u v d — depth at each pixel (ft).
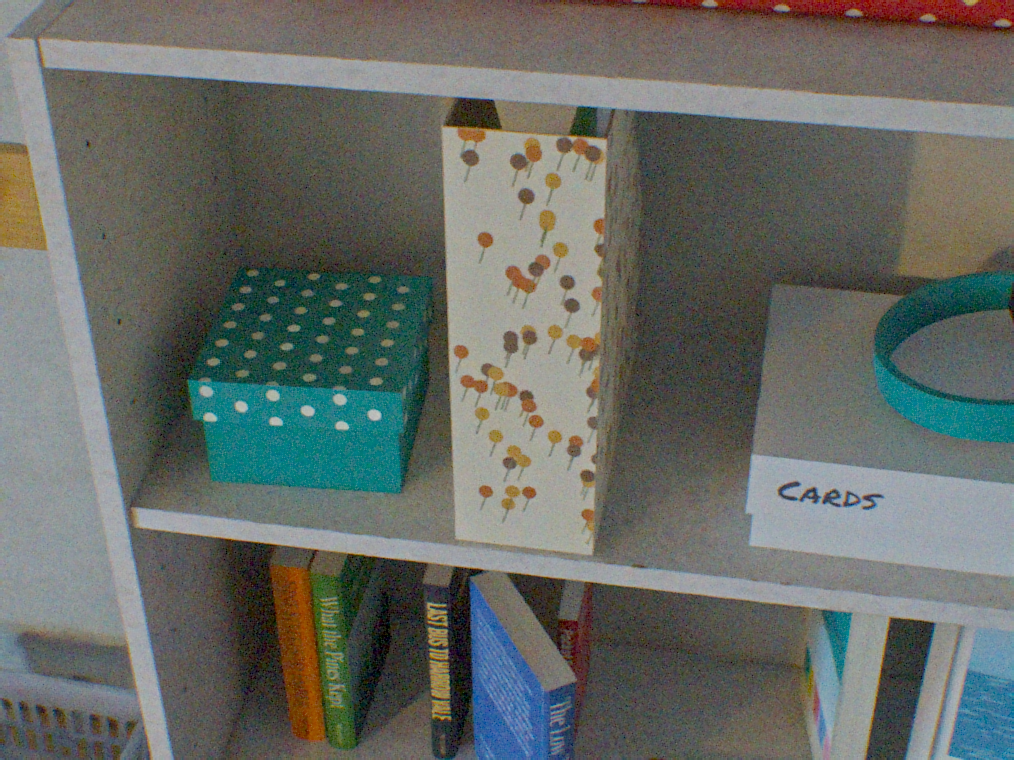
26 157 4.128
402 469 3.542
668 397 3.830
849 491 3.246
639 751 4.377
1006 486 3.162
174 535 3.828
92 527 4.963
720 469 3.608
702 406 3.800
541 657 3.770
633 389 3.857
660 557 3.372
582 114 3.510
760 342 4.012
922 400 3.239
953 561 3.317
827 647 4.140
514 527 3.371
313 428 3.466
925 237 3.758
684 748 4.385
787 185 3.745
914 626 4.468
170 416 3.722
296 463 3.530
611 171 2.934
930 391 3.225
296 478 3.555
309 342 3.520
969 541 3.279
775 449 3.253
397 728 4.451
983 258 3.763
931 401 3.223
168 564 3.807
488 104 3.254
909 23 2.872
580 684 4.382
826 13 2.869
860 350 3.536
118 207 3.298
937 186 3.677
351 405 3.399
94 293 3.222
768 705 4.509
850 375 3.459
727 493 3.539
